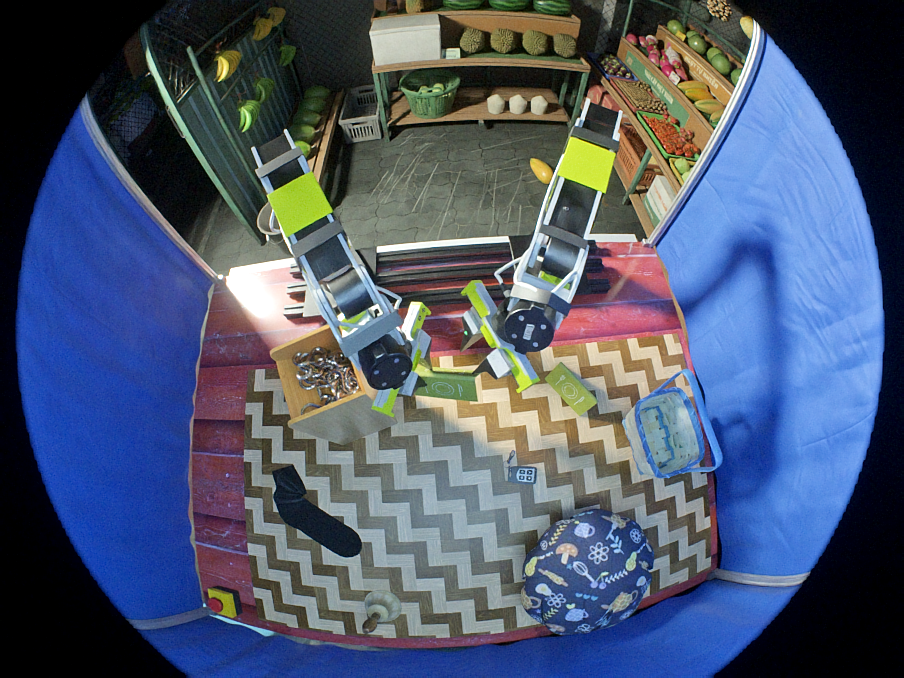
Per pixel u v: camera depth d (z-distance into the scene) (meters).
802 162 0.335
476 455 0.739
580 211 0.431
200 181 2.260
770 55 0.258
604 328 0.850
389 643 0.566
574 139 0.442
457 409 0.780
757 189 0.488
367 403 0.546
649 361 0.809
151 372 0.635
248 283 0.927
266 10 1.440
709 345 0.728
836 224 0.287
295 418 0.488
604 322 0.857
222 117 1.239
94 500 0.355
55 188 0.266
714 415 0.707
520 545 0.657
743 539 0.521
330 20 1.803
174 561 0.536
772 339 0.512
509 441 0.749
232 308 0.897
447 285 0.905
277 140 0.430
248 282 0.929
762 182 0.467
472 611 0.598
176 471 0.665
